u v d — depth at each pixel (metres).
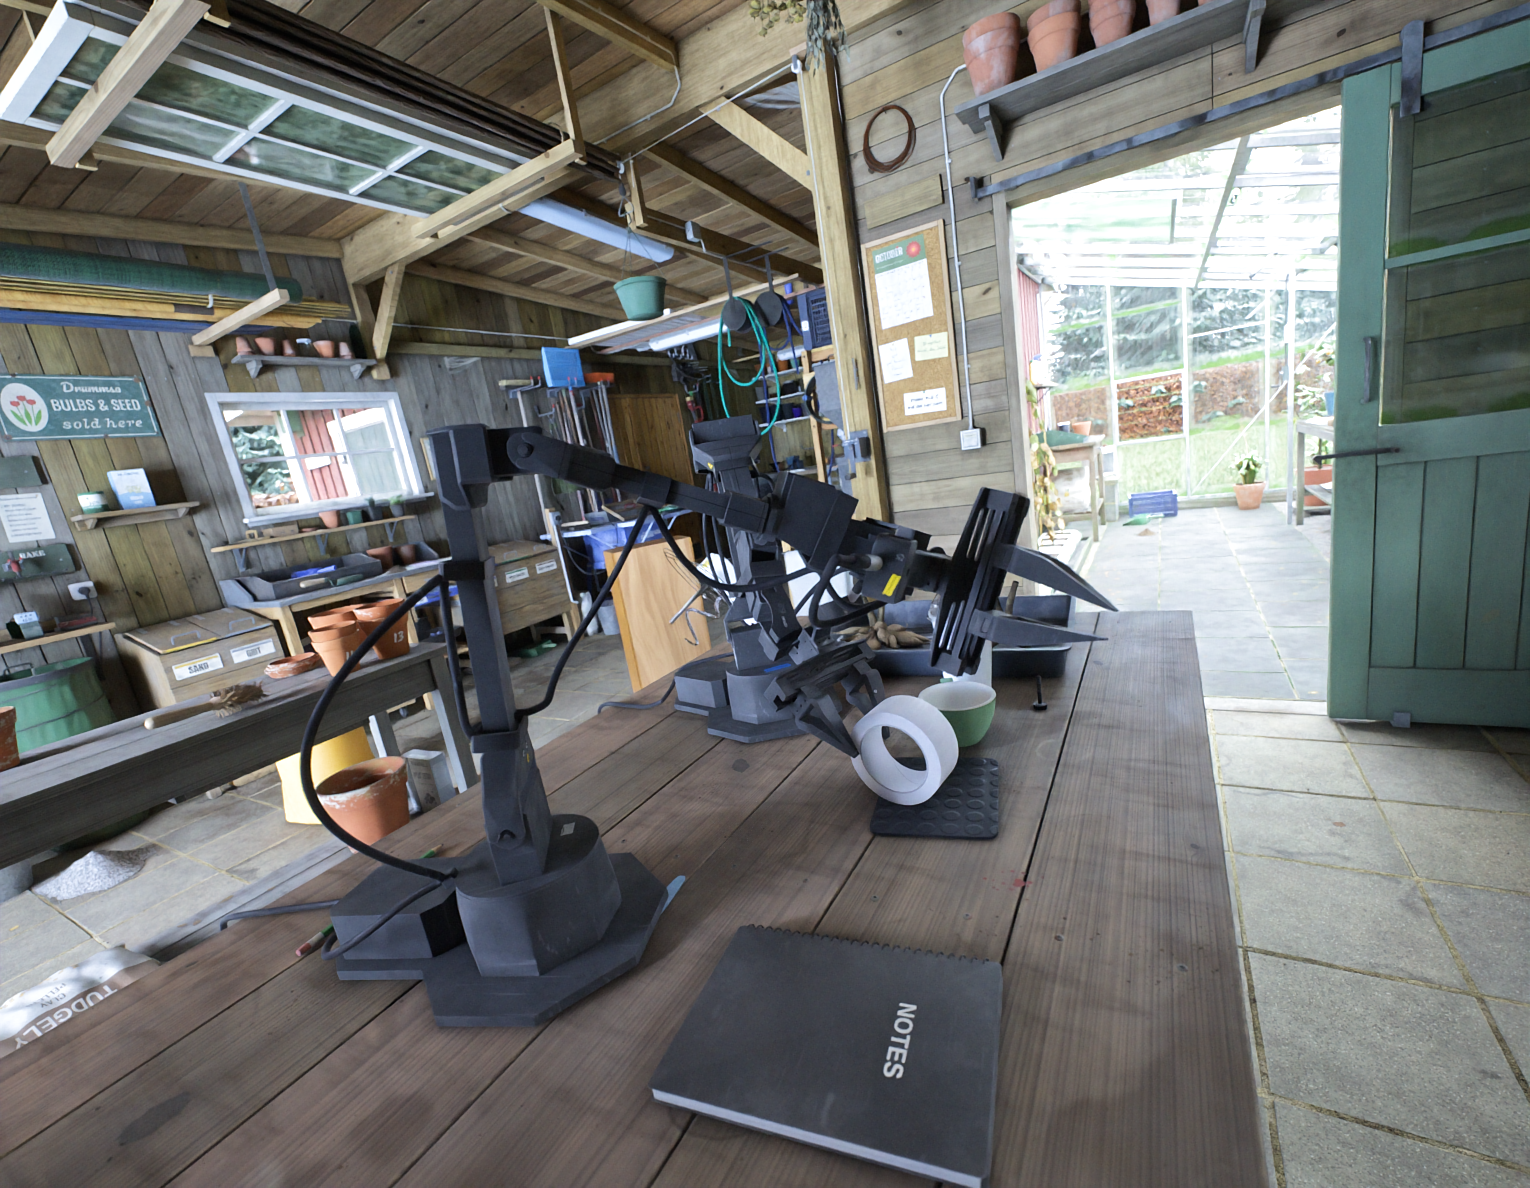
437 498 4.722
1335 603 2.165
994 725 0.869
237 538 3.698
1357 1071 1.140
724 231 4.784
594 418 6.044
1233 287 5.904
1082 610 3.890
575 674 4.294
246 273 3.077
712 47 2.691
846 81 2.522
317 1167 0.419
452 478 0.497
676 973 0.531
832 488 0.568
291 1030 0.537
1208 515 6.046
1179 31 1.897
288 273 3.951
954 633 0.551
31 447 3.035
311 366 4.045
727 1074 0.423
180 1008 0.585
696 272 5.571
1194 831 0.599
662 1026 0.483
